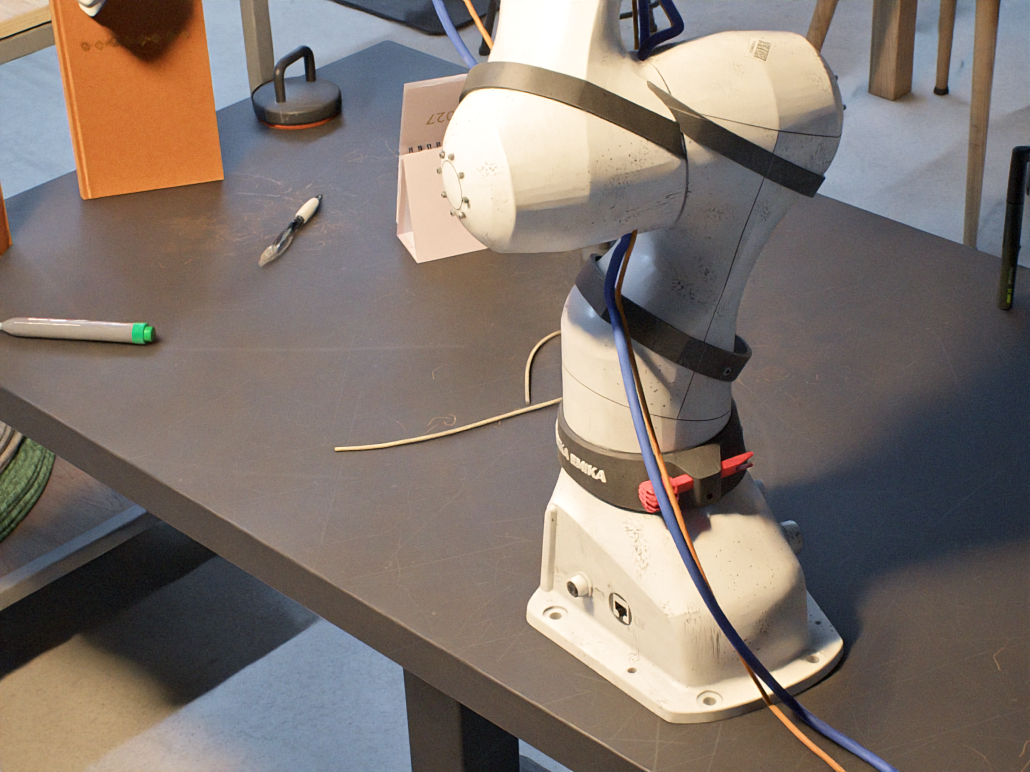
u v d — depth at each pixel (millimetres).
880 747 1310
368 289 1830
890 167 3696
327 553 1504
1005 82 3981
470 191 1228
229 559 1564
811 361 1701
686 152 1240
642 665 1371
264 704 2534
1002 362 1689
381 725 2494
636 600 1356
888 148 3760
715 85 1249
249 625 2665
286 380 1706
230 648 2627
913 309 1766
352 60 2258
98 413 1674
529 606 1427
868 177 3666
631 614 1369
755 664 1285
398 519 1536
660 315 1304
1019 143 3758
